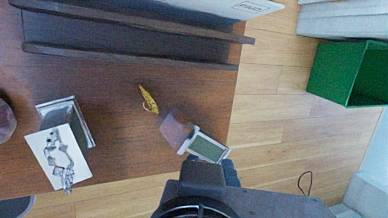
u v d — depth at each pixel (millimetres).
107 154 325
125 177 351
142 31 276
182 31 223
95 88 287
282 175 1916
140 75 305
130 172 352
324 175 2213
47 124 224
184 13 266
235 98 1413
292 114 1694
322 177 2210
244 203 160
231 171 229
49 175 215
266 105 1548
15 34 236
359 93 1791
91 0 241
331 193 2409
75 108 272
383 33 1008
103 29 258
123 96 306
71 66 267
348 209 2494
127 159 342
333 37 1419
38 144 201
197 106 361
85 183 327
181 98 344
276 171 1860
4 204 815
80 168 225
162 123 343
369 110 2140
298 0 1353
